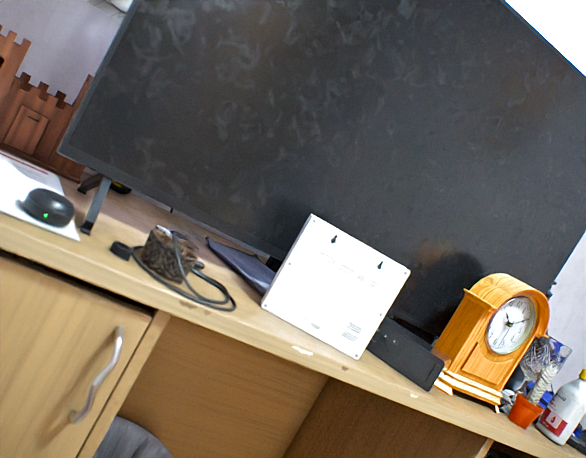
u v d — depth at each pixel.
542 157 1.073
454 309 1.112
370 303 0.851
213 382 1.296
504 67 0.985
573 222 1.152
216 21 0.799
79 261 0.633
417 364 0.924
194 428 1.316
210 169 0.860
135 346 0.700
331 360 0.794
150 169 0.829
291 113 0.877
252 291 0.914
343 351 0.860
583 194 1.138
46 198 0.654
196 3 0.783
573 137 1.085
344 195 0.952
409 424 1.132
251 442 1.384
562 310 1.731
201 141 0.842
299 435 1.409
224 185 0.875
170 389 1.264
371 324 0.855
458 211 1.044
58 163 0.945
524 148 1.052
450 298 1.100
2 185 0.710
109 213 0.886
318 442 1.338
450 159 1.003
